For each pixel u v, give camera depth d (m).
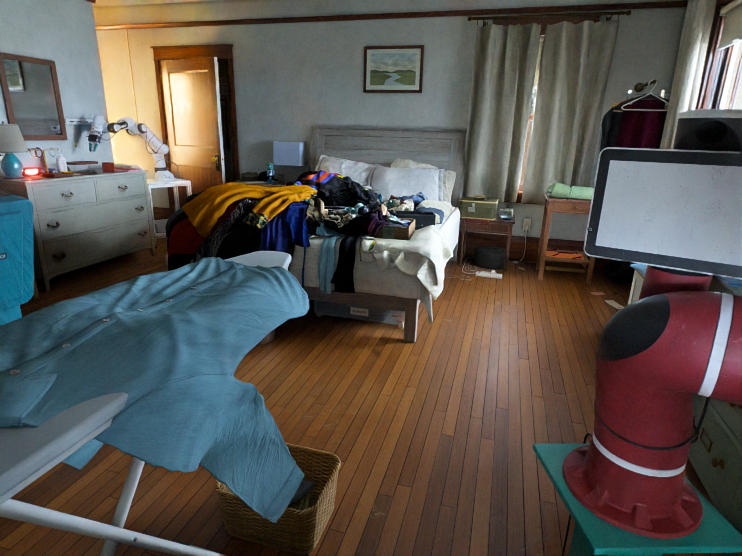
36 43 3.856
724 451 1.513
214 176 5.463
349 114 4.993
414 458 1.887
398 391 2.374
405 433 2.043
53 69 3.996
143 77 5.554
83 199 3.881
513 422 2.142
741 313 0.551
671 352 0.579
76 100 4.263
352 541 1.496
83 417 0.605
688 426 0.695
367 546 1.479
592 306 3.652
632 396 0.673
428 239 2.803
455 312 3.454
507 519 1.598
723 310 0.560
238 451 0.857
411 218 3.162
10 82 3.678
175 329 0.805
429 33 4.553
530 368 2.646
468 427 2.096
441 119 4.746
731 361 0.541
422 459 1.882
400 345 2.891
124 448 0.645
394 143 4.863
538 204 4.716
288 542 1.436
